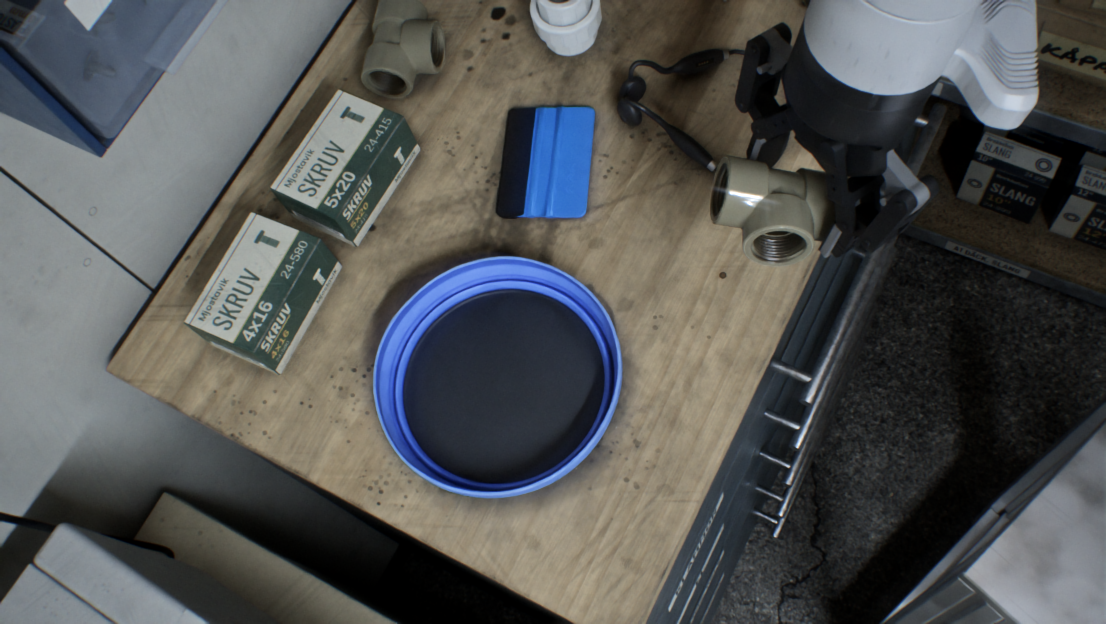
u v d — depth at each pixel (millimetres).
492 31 894
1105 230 1528
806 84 528
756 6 866
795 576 1568
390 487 749
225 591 872
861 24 473
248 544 925
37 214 721
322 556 1365
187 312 829
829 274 1008
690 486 718
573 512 723
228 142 873
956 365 1658
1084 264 1568
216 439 1031
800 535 1590
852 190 595
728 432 729
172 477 989
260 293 768
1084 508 711
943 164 1665
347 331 802
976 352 1662
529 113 850
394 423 752
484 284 787
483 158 846
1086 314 1660
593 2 841
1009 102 484
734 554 1372
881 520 1582
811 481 1619
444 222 828
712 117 830
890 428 1634
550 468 734
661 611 828
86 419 848
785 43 594
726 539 1147
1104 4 1168
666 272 784
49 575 722
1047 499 717
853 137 536
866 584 1549
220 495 1079
